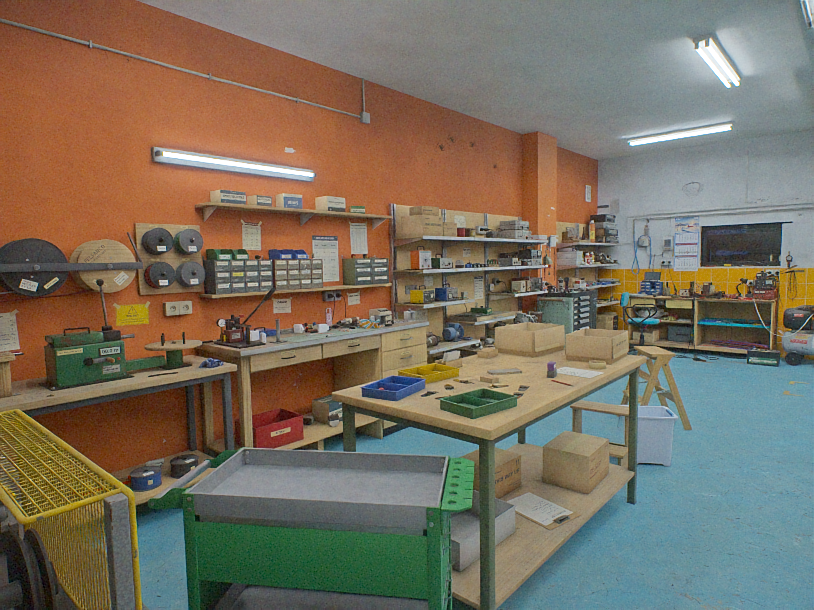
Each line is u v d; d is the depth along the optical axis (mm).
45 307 2821
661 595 2114
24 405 2279
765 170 6994
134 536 612
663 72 4493
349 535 1324
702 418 4405
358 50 3900
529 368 2601
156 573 2335
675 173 7730
